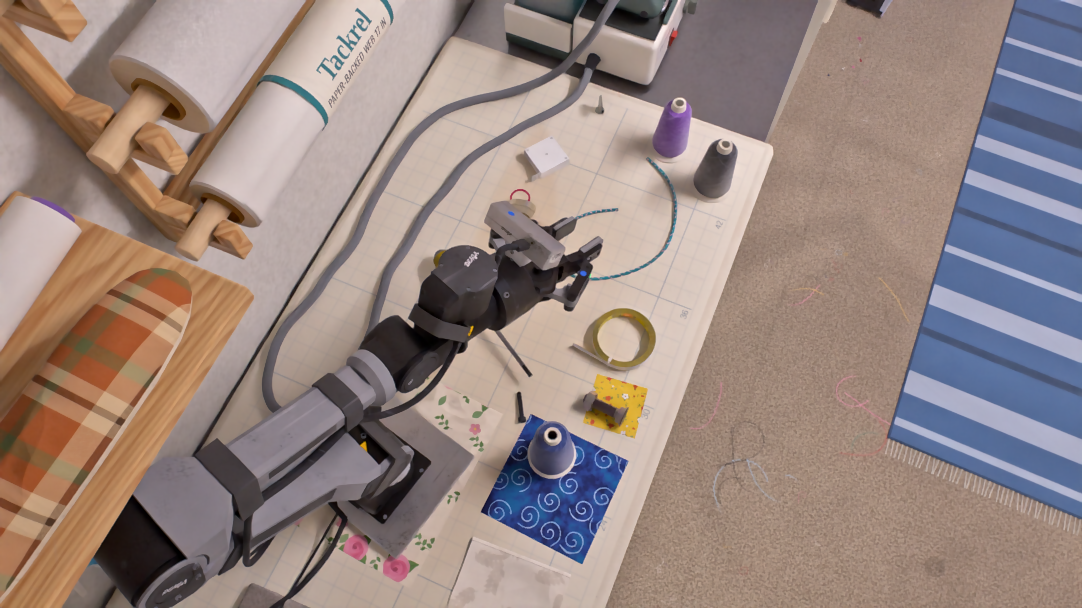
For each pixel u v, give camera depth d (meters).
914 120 2.267
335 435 0.715
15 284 0.536
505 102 1.223
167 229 0.769
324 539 0.965
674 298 1.091
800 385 1.955
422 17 1.185
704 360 1.981
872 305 2.040
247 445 0.656
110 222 0.726
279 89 0.758
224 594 0.941
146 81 0.594
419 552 0.959
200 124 0.627
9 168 0.602
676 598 1.760
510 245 0.777
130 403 0.514
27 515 0.473
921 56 2.359
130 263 0.582
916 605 1.753
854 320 2.023
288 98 0.757
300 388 1.041
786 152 2.226
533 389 1.040
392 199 1.155
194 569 0.609
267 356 1.048
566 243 1.125
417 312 0.754
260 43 0.637
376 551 0.959
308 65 0.770
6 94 0.577
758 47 1.290
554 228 0.917
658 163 1.178
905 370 1.970
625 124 1.206
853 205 2.157
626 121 1.208
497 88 1.234
